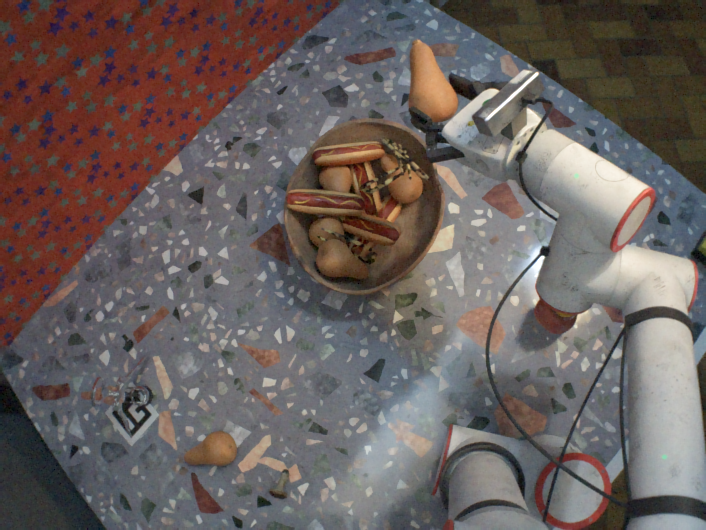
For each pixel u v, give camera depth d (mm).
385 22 1199
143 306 1066
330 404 952
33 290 1055
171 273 1079
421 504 874
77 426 1006
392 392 943
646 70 1993
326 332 994
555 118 1060
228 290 1048
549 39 2101
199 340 1025
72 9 712
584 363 905
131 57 880
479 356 939
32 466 1206
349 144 1004
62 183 943
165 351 1029
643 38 2045
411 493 882
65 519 1106
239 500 918
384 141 994
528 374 916
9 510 968
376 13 1211
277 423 954
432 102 661
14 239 922
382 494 889
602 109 1966
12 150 794
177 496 935
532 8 2164
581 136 1039
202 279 1064
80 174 968
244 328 1020
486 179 1040
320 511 894
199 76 1054
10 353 1069
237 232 1084
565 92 1075
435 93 660
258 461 937
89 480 966
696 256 919
